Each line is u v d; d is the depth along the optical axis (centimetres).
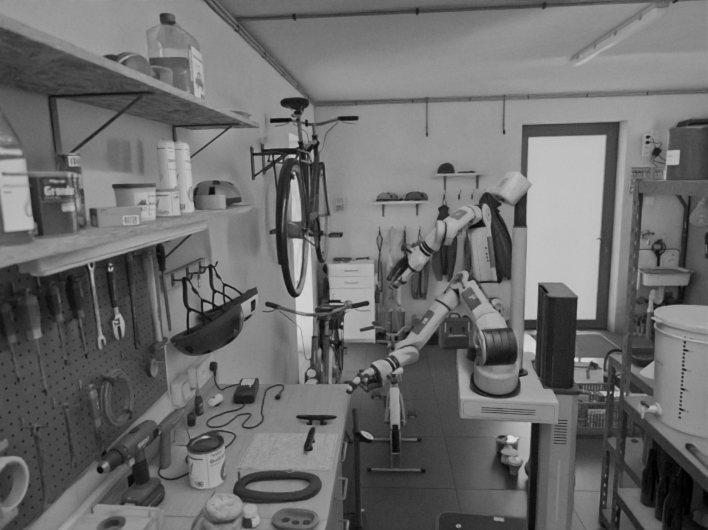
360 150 559.1
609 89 520.0
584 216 575.3
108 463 124.3
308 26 282.1
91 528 109.5
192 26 209.8
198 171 214.6
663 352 177.0
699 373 166.9
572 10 265.2
